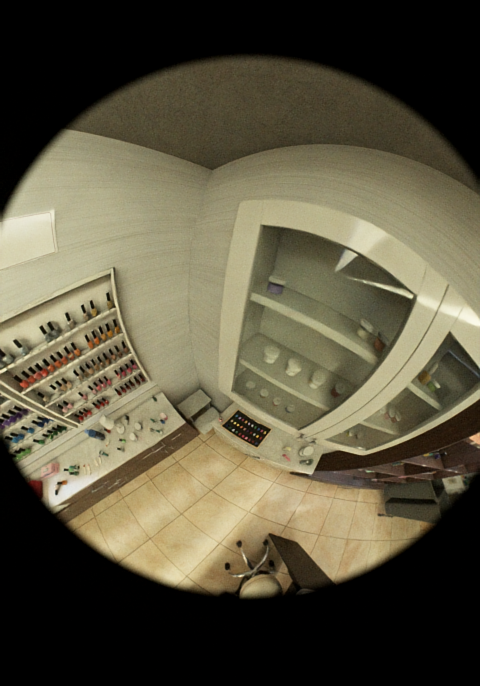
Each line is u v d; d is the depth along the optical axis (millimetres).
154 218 291
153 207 243
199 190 344
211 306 641
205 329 749
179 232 461
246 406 421
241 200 325
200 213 455
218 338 702
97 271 178
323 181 136
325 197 175
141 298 469
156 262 455
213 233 467
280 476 642
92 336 224
